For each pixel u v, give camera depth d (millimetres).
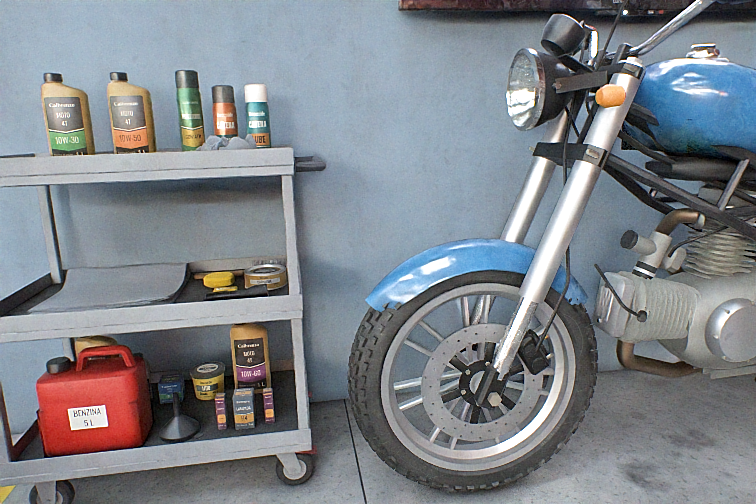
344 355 1832
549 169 1327
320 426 1698
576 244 1884
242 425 1406
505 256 1221
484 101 1730
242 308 1244
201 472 1485
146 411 1381
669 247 1303
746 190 1312
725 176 1227
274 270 1466
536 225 1846
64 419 1287
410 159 1730
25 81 1513
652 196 1420
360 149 1698
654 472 1423
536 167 1332
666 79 1158
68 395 1277
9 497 1407
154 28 1537
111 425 1308
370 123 1687
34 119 1536
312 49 1615
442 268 1201
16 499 1398
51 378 1284
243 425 1406
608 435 1599
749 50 1838
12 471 1237
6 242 1591
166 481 1451
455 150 1747
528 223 1350
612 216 1884
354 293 1793
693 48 1234
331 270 1764
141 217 1636
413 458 1296
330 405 1827
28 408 1700
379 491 1383
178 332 1726
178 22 1543
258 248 1712
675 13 1770
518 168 1794
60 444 1298
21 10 1476
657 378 1944
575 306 1269
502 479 1342
